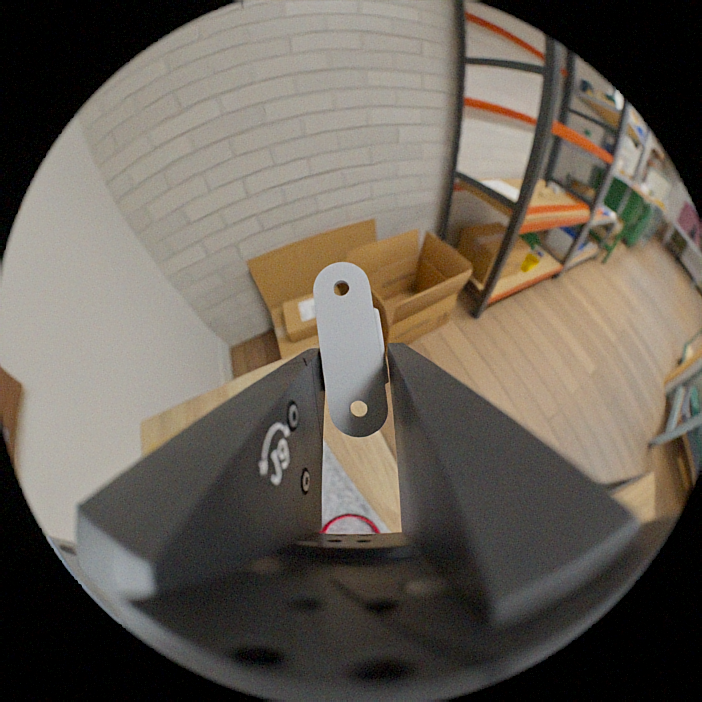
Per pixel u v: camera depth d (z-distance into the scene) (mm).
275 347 1132
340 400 88
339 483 298
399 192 848
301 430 62
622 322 1032
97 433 238
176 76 199
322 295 92
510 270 1045
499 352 1021
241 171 556
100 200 308
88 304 288
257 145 509
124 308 426
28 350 111
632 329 990
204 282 804
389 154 692
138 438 349
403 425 60
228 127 421
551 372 933
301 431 62
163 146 358
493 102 538
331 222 857
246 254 807
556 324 1074
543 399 871
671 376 640
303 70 350
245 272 866
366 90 460
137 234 512
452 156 738
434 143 691
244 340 1164
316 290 92
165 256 634
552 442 763
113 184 336
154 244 577
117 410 316
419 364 67
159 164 394
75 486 135
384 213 912
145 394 431
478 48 303
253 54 250
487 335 1075
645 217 1123
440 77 440
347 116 528
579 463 680
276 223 763
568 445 737
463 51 309
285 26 193
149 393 449
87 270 287
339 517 261
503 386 931
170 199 501
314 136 555
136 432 351
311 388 77
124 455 286
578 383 878
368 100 493
